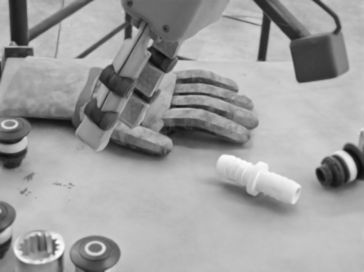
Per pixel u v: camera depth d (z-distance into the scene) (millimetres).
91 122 477
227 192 699
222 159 702
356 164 702
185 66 894
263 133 782
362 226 666
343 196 701
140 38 448
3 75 862
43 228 649
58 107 772
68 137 764
